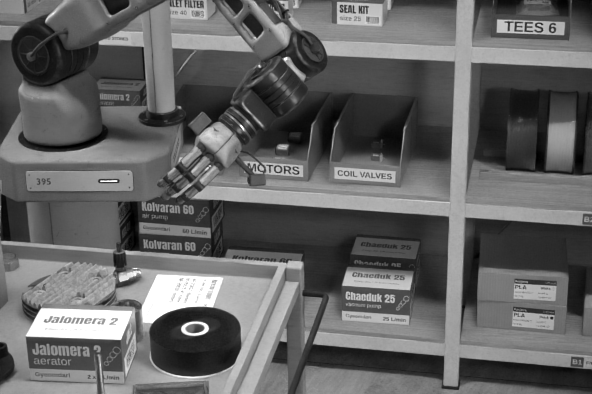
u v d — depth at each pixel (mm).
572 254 3564
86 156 2323
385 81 3468
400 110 3356
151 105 2454
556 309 3202
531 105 3087
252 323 1915
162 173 2339
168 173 1983
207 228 3486
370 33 2965
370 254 3418
